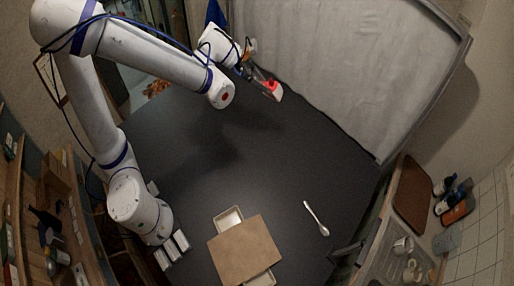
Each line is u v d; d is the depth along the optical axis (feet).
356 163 3.280
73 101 1.147
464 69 1.492
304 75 3.812
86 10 0.660
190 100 3.980
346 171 3.188
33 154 2.187
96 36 0.805
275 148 3.401
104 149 1.663
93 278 1.881
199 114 3.770
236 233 2.455
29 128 1.974
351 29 2.491
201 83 1.792
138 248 4.660
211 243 2.453
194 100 3.981
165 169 3.088
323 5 2.590
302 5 2.871
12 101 1.297
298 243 2.547
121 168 1.902
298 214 2.781
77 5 0.591
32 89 1.796
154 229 2.083
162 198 2.657
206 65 1.802
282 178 3.097
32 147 2.121
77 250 2.042
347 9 2.345
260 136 3.528
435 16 1.309
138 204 1.695
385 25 1.998
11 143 1.327
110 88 6.820
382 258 2.227
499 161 1.163
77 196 2.589
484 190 1.475
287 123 3.717
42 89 2.066
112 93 7.030
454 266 1.532
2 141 1.122
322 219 2.736
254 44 2.235
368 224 3.277
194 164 3.170
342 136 3.605
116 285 2.292
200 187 2.957
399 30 1.867
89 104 1.289
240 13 4.171
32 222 1.688
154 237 2.149
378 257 2.226
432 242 2.203
